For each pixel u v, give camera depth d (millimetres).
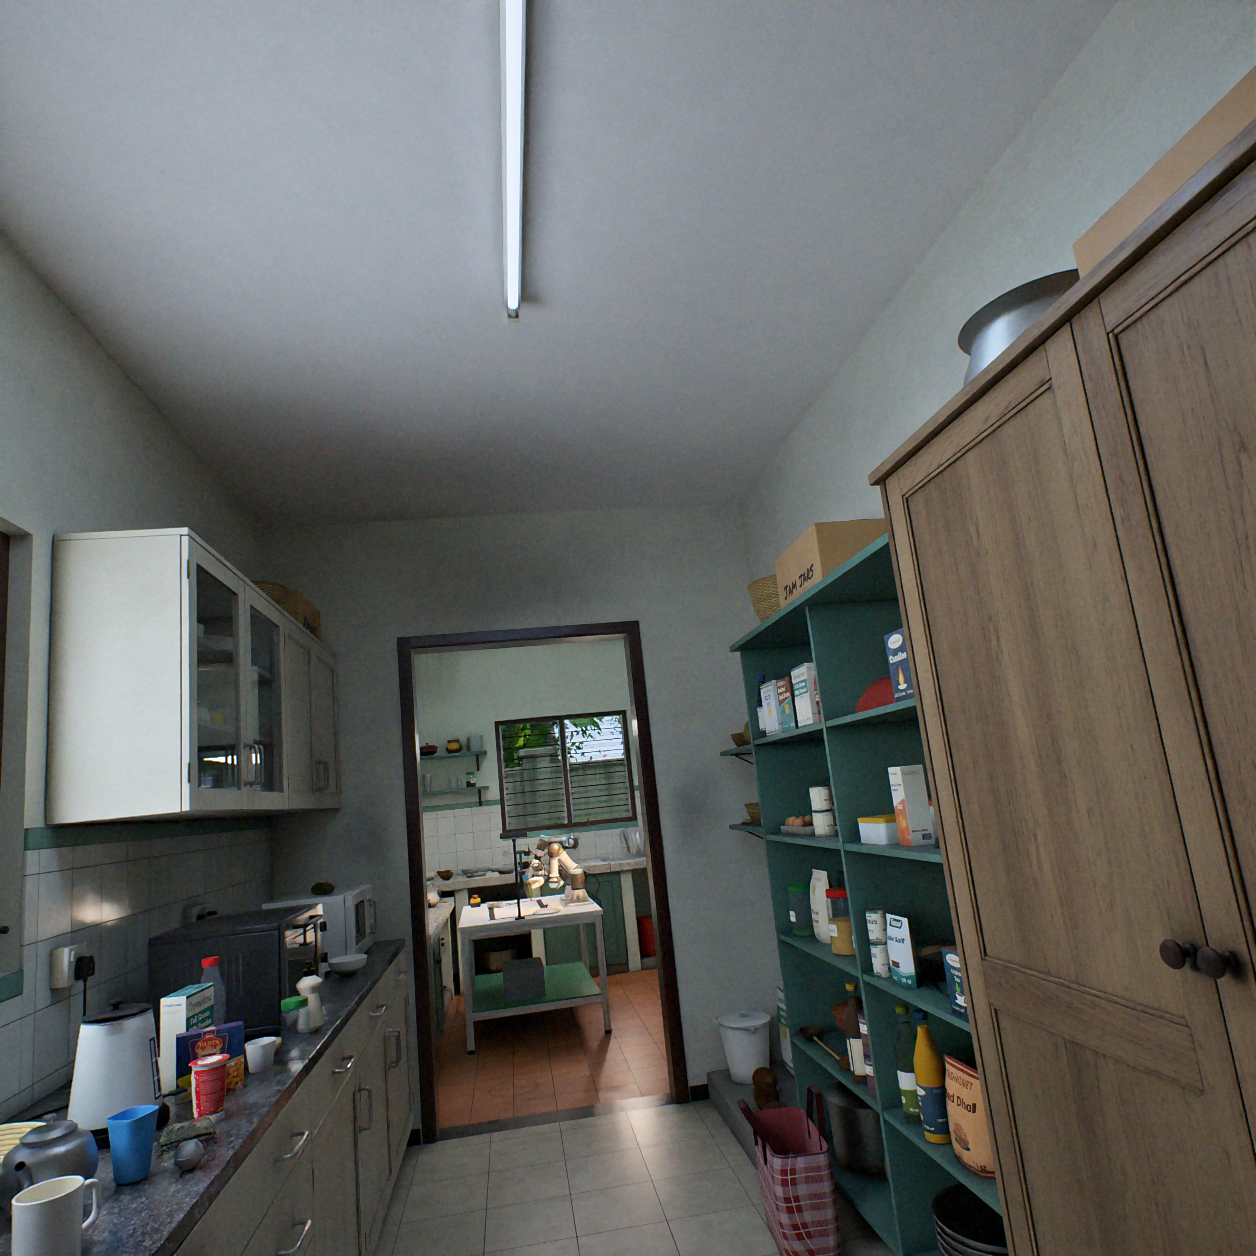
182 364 2581
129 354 2501
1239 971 950
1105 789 1151
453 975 6938
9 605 1966
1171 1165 1085
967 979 1528
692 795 4035
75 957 1964
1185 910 1020
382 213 2023
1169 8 1537
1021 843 1350
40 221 1941
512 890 7135
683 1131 3443
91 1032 1563
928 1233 2194
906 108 1865
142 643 2064
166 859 2607
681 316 2593
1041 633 1262
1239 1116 965
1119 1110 1172
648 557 4246
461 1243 2736
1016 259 2014
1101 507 1108
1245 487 906
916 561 1610
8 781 1891
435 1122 3612
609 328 2619
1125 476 1063
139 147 1762
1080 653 1181
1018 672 1325
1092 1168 1239
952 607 1502
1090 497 1127
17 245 2010
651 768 4022
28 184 1831
